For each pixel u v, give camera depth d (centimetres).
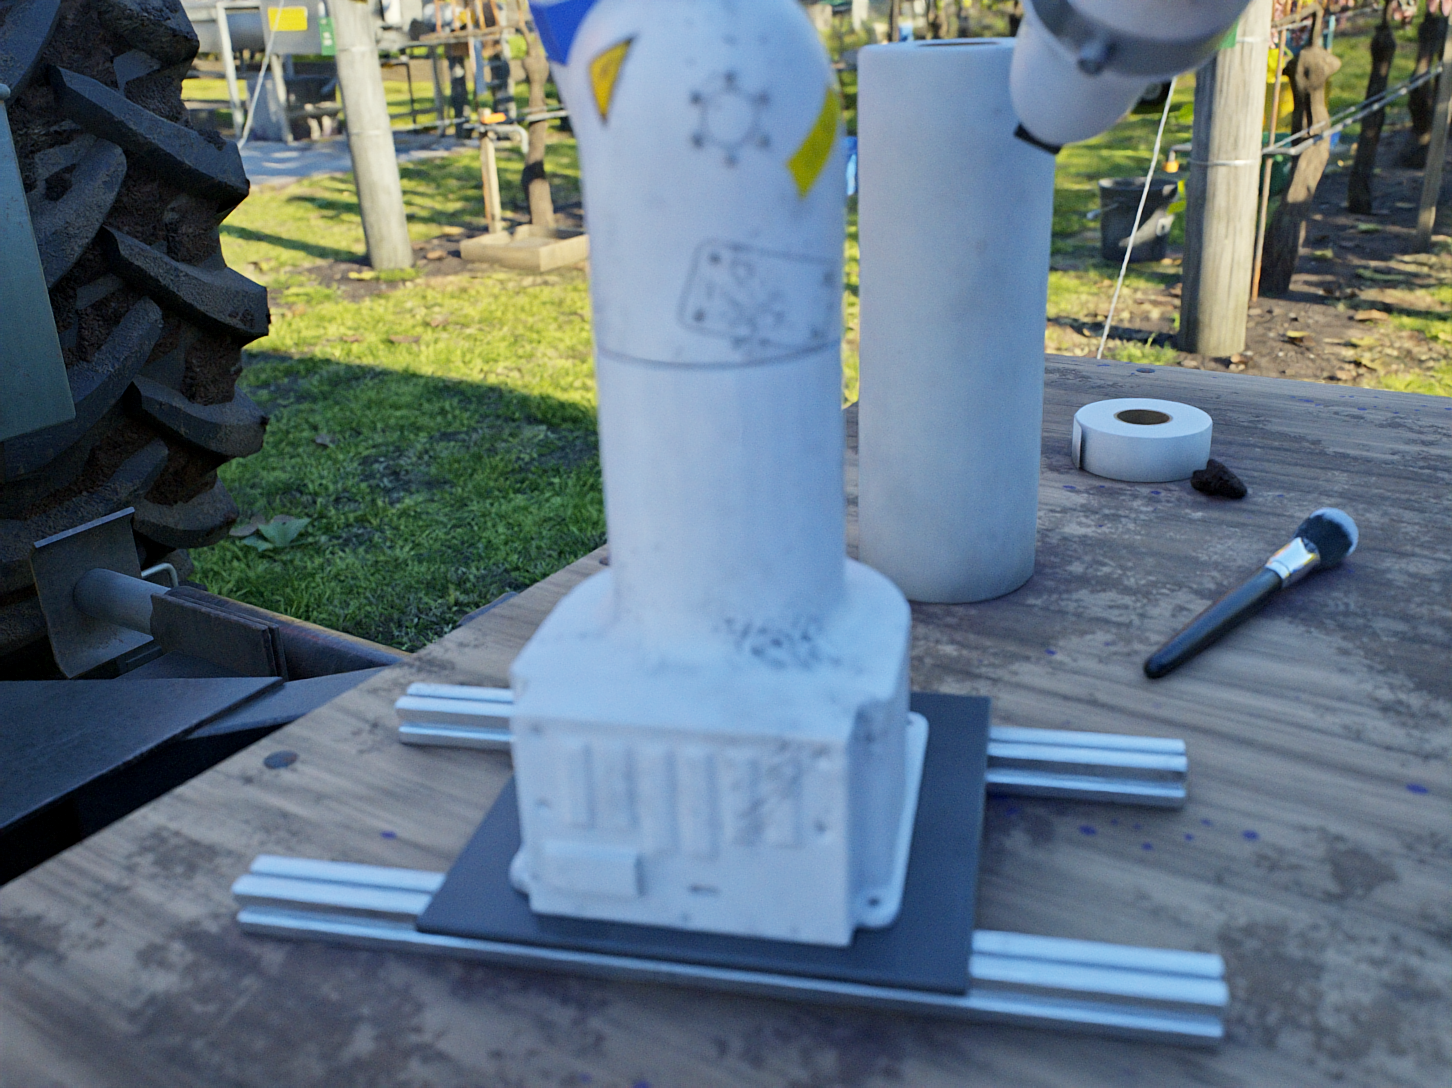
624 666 43.8
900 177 63.2
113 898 50.1
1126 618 68.4
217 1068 42.0
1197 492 84.2
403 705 58.8
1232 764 55.7
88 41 153.2
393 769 57.7
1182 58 44.5
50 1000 45.1
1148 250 429.9
